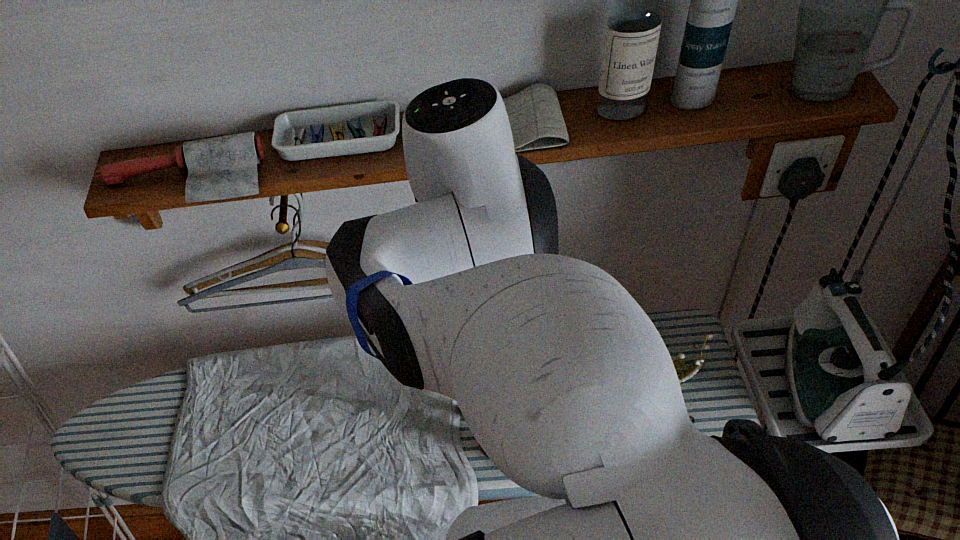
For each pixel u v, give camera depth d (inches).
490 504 29.23
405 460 50.75
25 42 47.85
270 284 59.62
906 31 42.62
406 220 26.08
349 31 47.05
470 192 25.42
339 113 50.27
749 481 14.84
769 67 47.81
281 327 66.23
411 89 49.81
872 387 43.14
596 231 58.11
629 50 43.48
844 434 46.21
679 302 63.41
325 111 50.24
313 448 52.42
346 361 56.45
